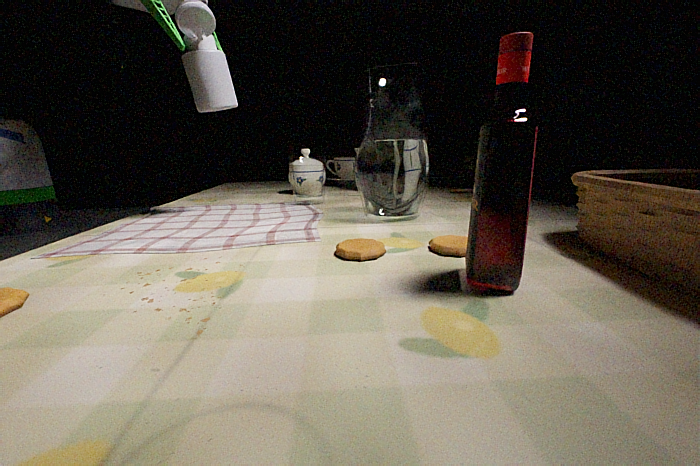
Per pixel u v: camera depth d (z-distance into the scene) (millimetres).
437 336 188
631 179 370
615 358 166
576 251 326
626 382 149
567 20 3424
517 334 188
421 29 3421
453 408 137
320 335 192
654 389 145
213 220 501
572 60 3532
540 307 218
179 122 6687
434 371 160
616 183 278
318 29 3045
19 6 3146
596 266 286
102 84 3558
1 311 220
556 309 215
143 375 162
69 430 131
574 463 113
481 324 200
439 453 117
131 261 327
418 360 168
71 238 418
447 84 6756
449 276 272
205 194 787
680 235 230
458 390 147
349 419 133
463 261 306
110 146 3523
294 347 181
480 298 233
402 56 4971
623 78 3334
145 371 164
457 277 270
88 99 3406
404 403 140
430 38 3727
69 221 822
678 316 203
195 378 159
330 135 3560
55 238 664
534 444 120
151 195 3683
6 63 3266
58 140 3393
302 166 718
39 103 3378
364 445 121
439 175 889
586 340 181
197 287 262
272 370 163
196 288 260
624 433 124
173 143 3931
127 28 3225
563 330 191
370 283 262
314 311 220
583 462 113
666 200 230
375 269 291
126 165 3583
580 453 116
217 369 165
